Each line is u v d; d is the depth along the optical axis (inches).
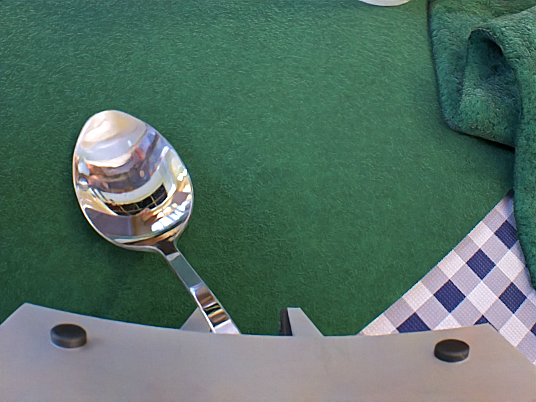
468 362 2.32
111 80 8.02
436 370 2.28
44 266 5.52
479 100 7.62
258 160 7.25
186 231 6.25
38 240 5.77
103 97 7.73
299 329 4.24
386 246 6.38
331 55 9.10
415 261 6.22
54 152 6.84
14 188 6.27
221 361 2.43
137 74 8.19
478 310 5.74
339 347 2.65
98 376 2.07
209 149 7.29
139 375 2.16
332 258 6.18
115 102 7.69
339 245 6.34
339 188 7.03
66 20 8.90
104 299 5.35
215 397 2.03
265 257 6.11
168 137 7.35
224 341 2.69
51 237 5.85
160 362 2.34
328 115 8.05
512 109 7.54
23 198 6.19
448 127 8.11
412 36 9.77
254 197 6.77
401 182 7.21
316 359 2.50
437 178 7.31
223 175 6.98
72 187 6.47
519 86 7.24
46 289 5.29
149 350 2.46
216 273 5.85
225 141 7.43
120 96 7.80
